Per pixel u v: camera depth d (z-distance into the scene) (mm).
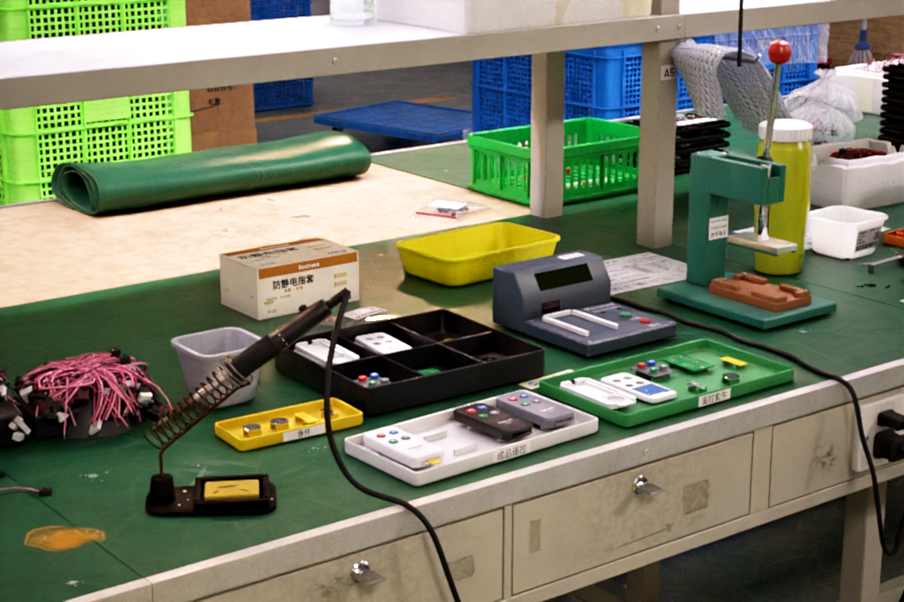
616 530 1784
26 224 2744
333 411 1854
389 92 8903
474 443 1738
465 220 2764
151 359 2045
